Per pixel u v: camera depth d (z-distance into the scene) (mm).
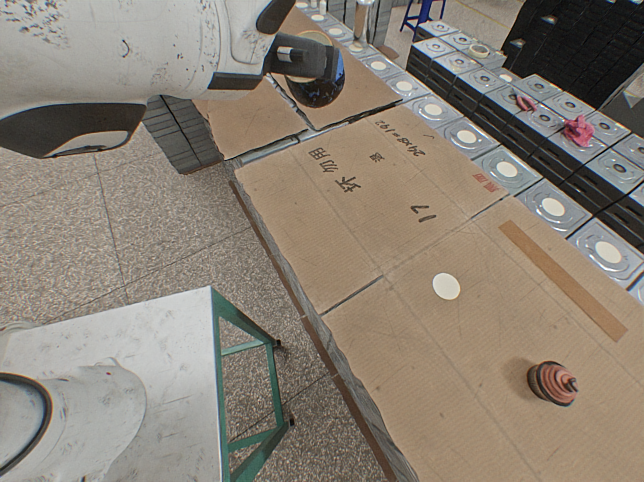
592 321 506
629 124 1287
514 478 381
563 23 2178
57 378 358
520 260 568
